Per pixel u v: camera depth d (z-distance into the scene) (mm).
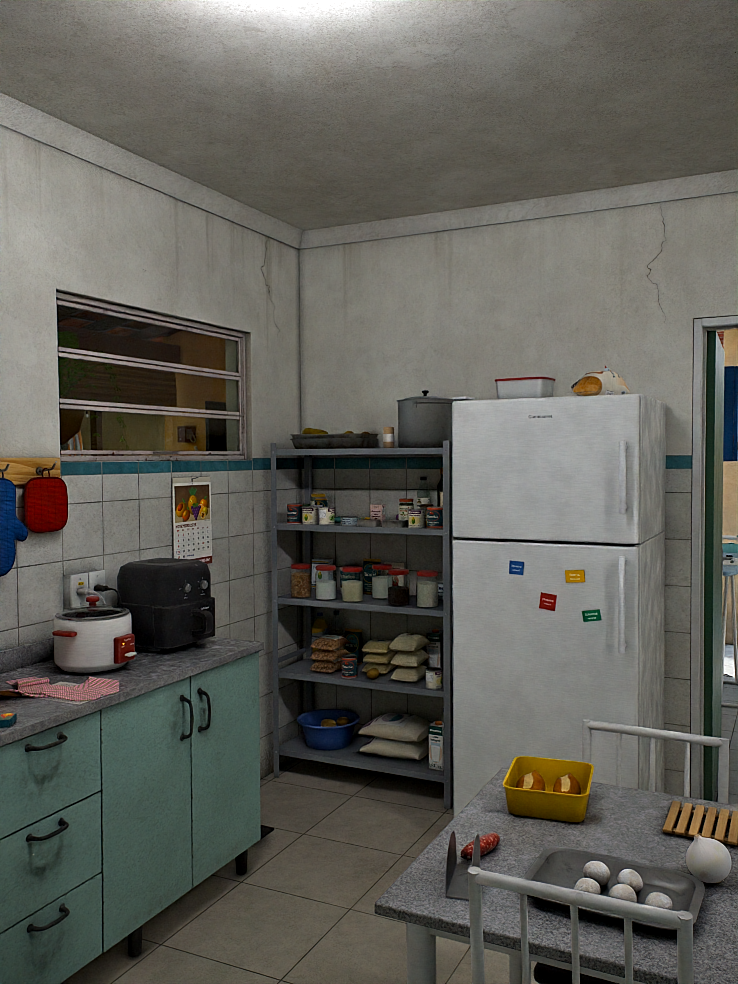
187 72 2615
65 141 3052
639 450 3112
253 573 4183
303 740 4408
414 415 3963
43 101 2828
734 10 2288
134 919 2692
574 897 1352
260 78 2657
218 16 2289
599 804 2022
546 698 3272
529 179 3633
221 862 3092
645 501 3247
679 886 1629
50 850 2385
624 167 3497
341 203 3951
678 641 3776
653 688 3474
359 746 4311
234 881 3250
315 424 4519
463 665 3412
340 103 2844
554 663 3254
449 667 3865
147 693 2726
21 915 2302
